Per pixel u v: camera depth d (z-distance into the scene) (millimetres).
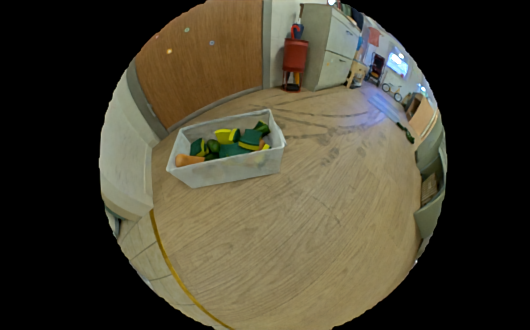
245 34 428
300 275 257
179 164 307
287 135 579
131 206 212
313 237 331
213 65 495
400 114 1165
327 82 896
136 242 193
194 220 339
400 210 345
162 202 354
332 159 508
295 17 411
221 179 397
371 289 149
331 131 619
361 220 350
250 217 366
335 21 309
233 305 172
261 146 440
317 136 586
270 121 463
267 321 130
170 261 223
